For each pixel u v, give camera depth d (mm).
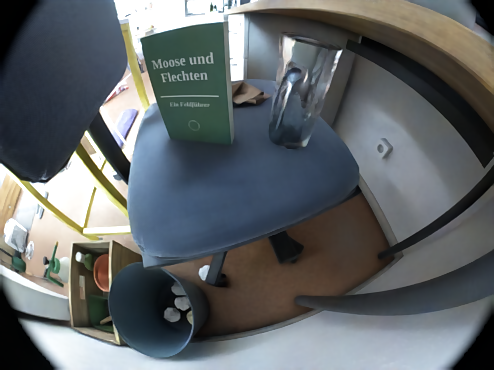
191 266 587
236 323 458
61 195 693
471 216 200
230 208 215
